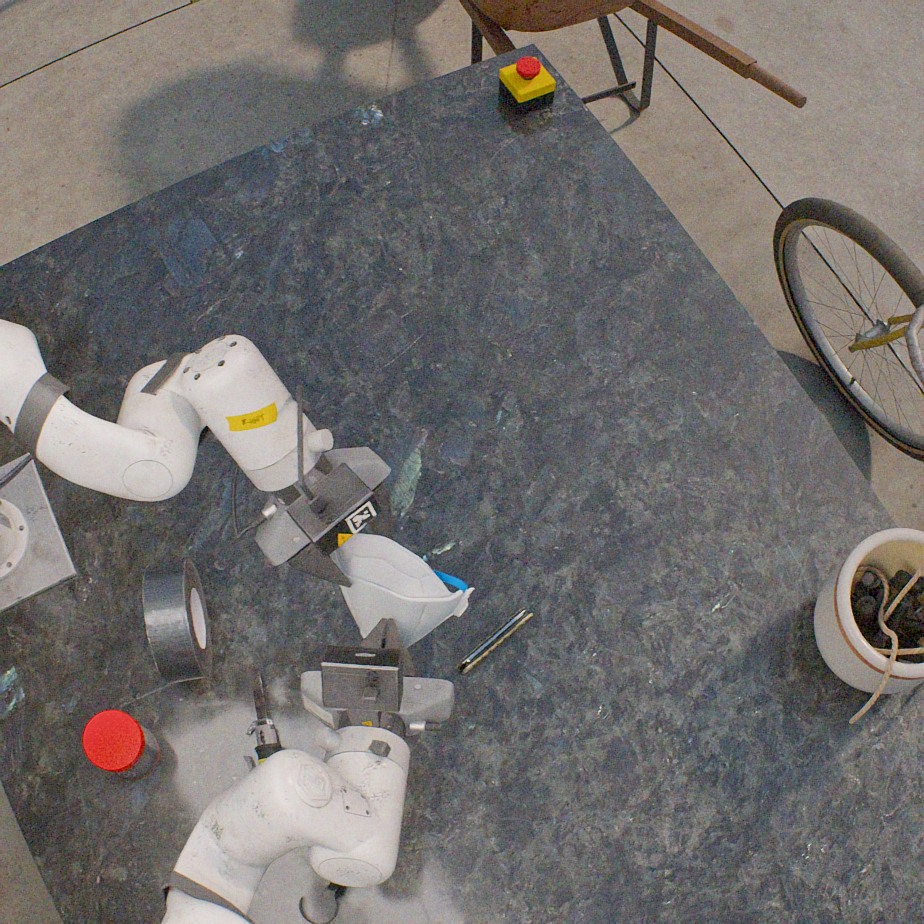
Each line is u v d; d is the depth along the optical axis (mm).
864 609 1330
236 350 917
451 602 1101
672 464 1504
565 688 1377
